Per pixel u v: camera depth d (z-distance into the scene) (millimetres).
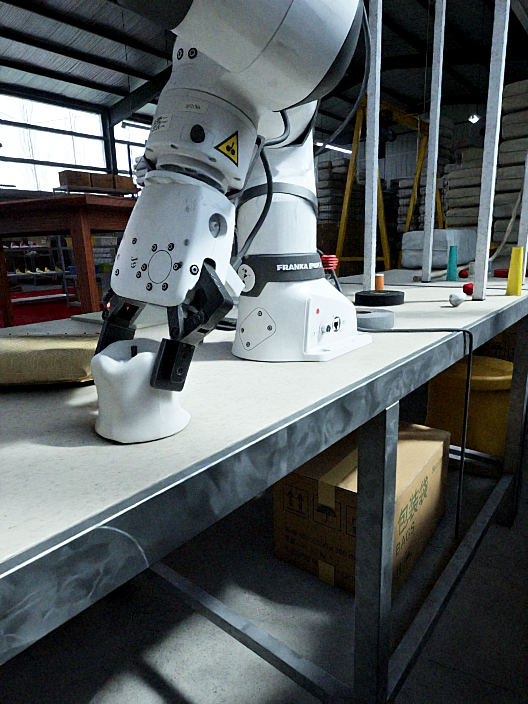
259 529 1473
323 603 1164
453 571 1003
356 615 665
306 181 605
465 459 1506
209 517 338
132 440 366
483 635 1056
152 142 362
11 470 331
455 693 924
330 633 1074
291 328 601
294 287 599
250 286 606
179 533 316
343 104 17636
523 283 1441
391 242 8508
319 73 313
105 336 401
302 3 281
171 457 344
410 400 2602
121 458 345
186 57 361
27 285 12136
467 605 1143
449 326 814
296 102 345
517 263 1178
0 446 373
